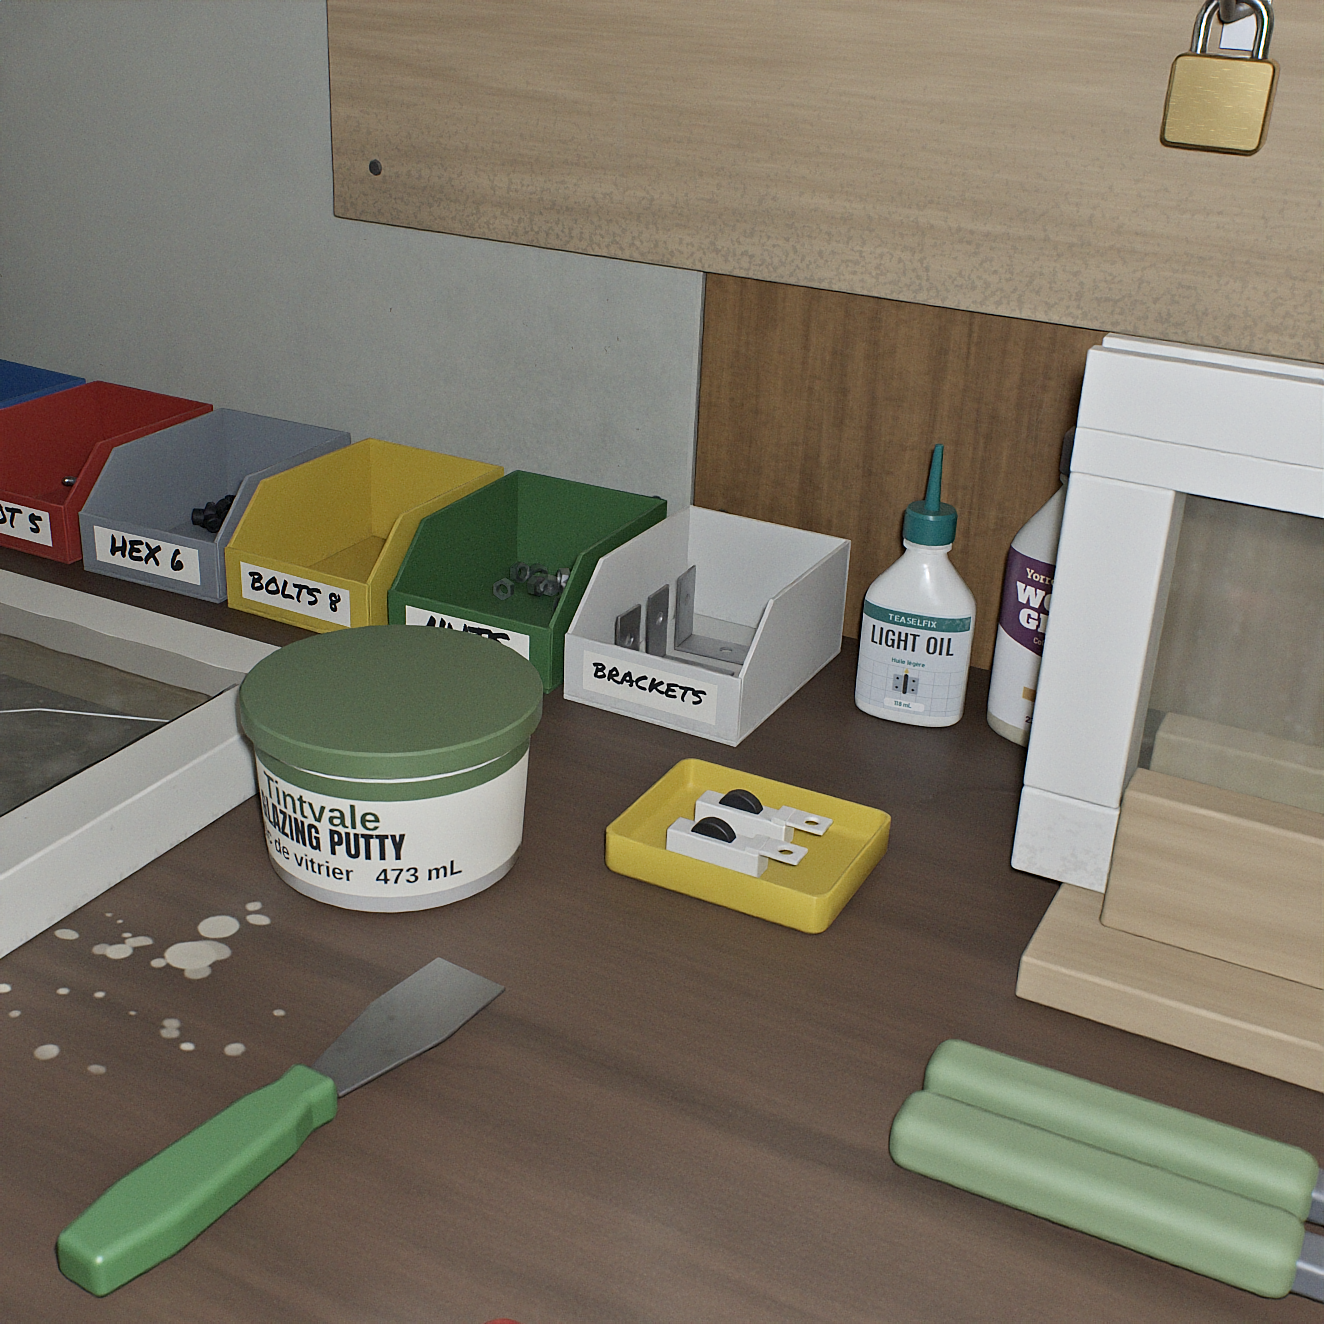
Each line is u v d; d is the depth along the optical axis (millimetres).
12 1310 452
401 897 626
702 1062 560
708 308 865
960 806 726
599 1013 582
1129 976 584
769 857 673
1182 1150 503
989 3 737
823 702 813
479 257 918
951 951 625
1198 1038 572
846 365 841
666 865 649
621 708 790
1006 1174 494
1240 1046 566
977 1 739
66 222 1047
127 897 635
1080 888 635
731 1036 573
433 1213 491
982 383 812
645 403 902
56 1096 531
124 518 942
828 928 636
